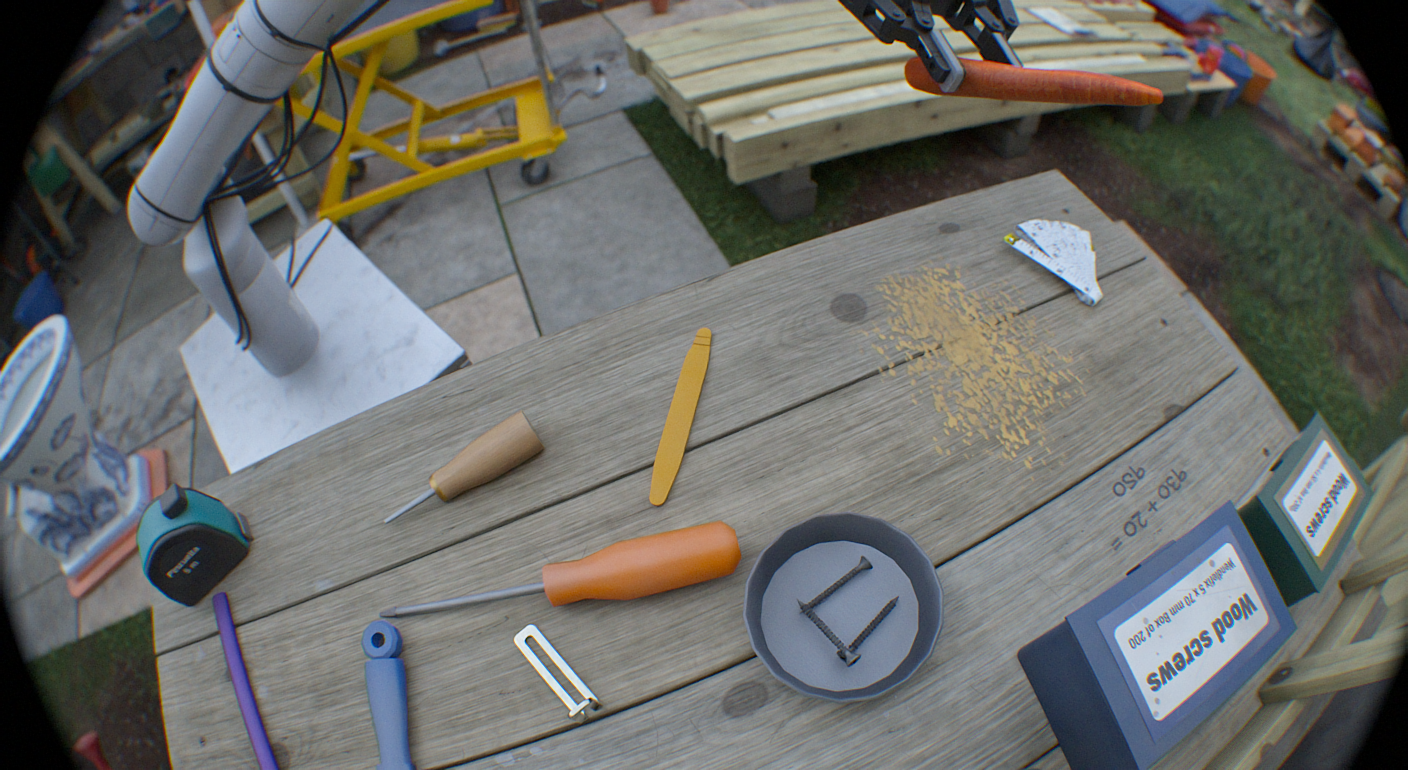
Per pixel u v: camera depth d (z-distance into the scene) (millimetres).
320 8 351
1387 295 1419
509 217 1697
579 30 2378
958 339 418
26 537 1203
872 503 356
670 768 285
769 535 350
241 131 416
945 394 392
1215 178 1739
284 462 392
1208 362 392
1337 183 1804
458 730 297
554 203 1713
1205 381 384
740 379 406
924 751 280
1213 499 335
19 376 892
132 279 1834
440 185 1824
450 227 1702
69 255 2102
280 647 320
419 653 320
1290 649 270
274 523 367
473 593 339
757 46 1620
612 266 1559
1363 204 1735
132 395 1481
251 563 351
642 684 310
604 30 2353
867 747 285
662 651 319
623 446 385
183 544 302
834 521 332
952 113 1492
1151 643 232
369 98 2267
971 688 295
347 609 334
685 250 1573
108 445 1142
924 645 296
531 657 316
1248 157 1837
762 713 298
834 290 442
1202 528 258
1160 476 348
